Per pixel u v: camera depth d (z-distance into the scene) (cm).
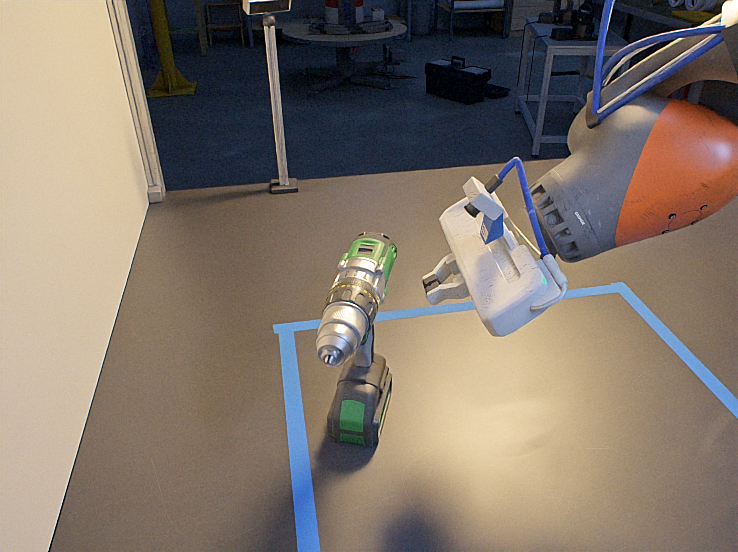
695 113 56.3
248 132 429.2
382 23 509.1
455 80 480.1
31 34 72.3
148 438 73.9
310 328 92.4
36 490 60.0
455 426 75.1
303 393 80.4
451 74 481.0
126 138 116.2
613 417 76.2
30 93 69.9
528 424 75.3
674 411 76.9
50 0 80.6
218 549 61.2
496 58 616.5
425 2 722.0
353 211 126.8
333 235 117.9
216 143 410.6
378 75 562.5
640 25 456.9
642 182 56.4
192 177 360.9
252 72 576.8
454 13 747.3
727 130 55.1
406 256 110.7
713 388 80.4
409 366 84.8
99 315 86.9
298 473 69.2
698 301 97.6
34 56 72.5
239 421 76.2
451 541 61.7
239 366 85.1
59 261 73.3
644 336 90.0
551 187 60.5
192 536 62.5
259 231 119.6
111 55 111.5
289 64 603.1
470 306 97.0
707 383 81.2
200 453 71.9
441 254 111.2
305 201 131.2
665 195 56.1
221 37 716.6
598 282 102.7
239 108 478.4
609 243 60.4
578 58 613.0
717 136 54.8
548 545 61.3
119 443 73.3
